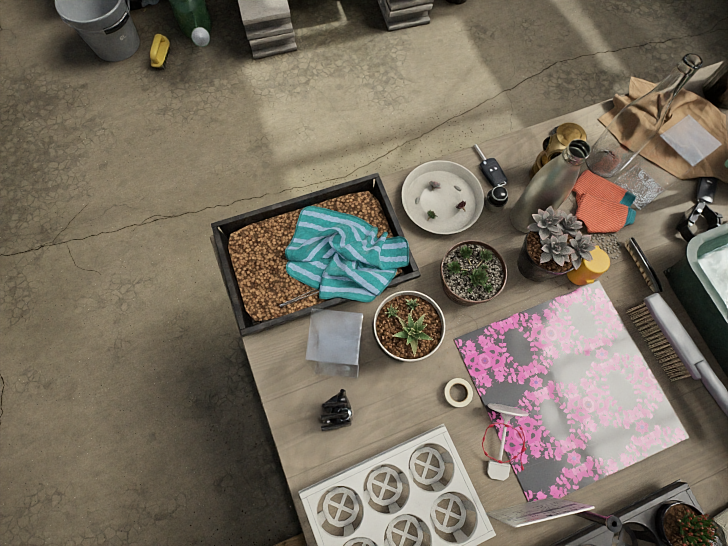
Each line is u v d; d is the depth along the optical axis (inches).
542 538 30.98
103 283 67.03
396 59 80.71
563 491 31.80
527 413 31.81
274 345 34.89
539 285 36.69
